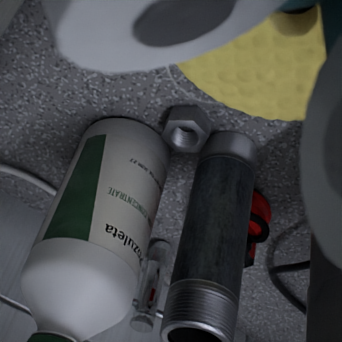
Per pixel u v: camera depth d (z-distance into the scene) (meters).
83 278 0.318
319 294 0.331
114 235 0.339
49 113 0.420
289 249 0.481
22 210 0.510
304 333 0.579
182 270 0.320
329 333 0.309
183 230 0.349
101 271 0.322
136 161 0.380
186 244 0.334
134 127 0.398
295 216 0.447
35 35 0.369
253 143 0.397
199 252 0.323
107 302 0.325
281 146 0.395
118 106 0.399
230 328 0.304
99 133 0.396
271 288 0.532
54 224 0.344
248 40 0.309
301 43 0.304
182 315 0.299
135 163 0.378
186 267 0.320
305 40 0.301
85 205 0.347
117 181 0.363
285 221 0.455
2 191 0.507
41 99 0.411
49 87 0.400
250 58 0.318
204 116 0.385
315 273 0.343
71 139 0.436
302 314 0.553
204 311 0.298
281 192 0.430
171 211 0.477
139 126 0.400
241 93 0.337
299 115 0.341
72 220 0.340
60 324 0.318
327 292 0.327
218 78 0.333
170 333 0.313
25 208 0.513
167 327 0.302
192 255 0.324
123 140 0.387
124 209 0.353
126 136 0.391
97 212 0.344
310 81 0.321
